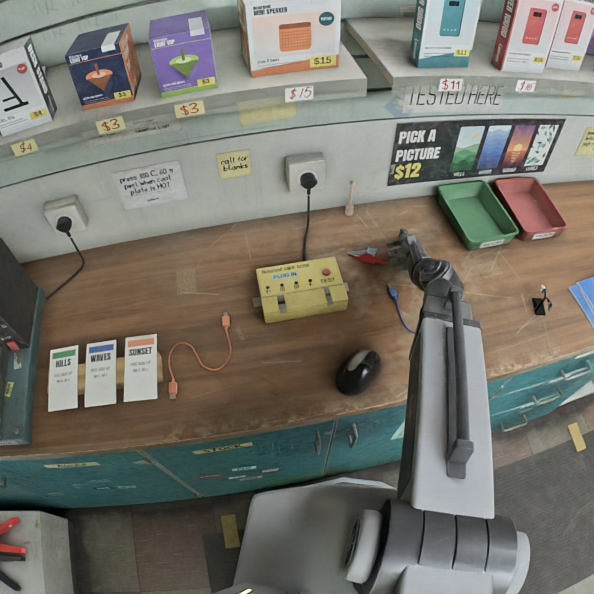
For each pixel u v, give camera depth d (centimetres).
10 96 50.7
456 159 108.1
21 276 91.1
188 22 51.7
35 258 109.0
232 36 68.8
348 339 93.6
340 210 115.4
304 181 98.8
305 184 99.5
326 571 49.0
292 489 55.8
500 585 32.2
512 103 94.3
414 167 108.4
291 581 48.3
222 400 86.5
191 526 139.4
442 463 43.4
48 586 101.9
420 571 33.5
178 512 142.3
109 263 107.8
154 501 134.3
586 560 119.8
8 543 106.8
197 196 104.4
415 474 42.5
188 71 54.6
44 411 84.9
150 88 59.1
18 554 105.1
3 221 96.0
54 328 97.0
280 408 85.3
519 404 117.5
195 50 52.3
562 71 63.4
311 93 58.9
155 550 133.8
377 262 104.3
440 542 35.0
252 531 52.4
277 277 97.9
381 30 69.4
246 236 111.1
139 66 60.3
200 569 130.3
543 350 89.6
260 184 105.1
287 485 147.9
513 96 92.5
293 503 54.5
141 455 87.1
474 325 62.6
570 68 63.8
